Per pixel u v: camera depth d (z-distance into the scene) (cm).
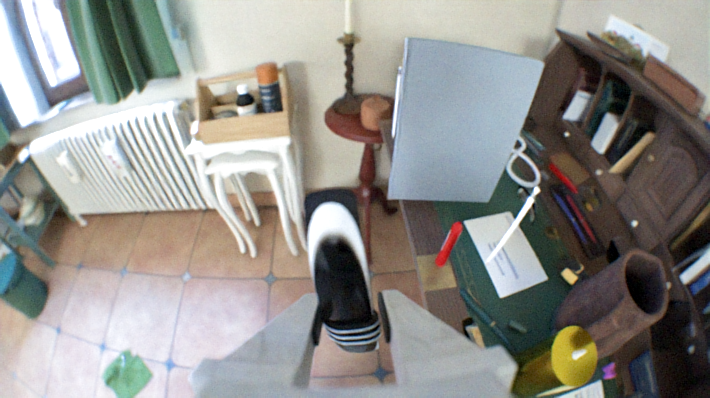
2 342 58.6
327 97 106.4
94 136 92.5
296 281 119.5
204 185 93.2
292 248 125.5
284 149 87.4
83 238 127.8
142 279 114.0
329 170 135.1
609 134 50.2
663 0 27.6
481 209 51.3
